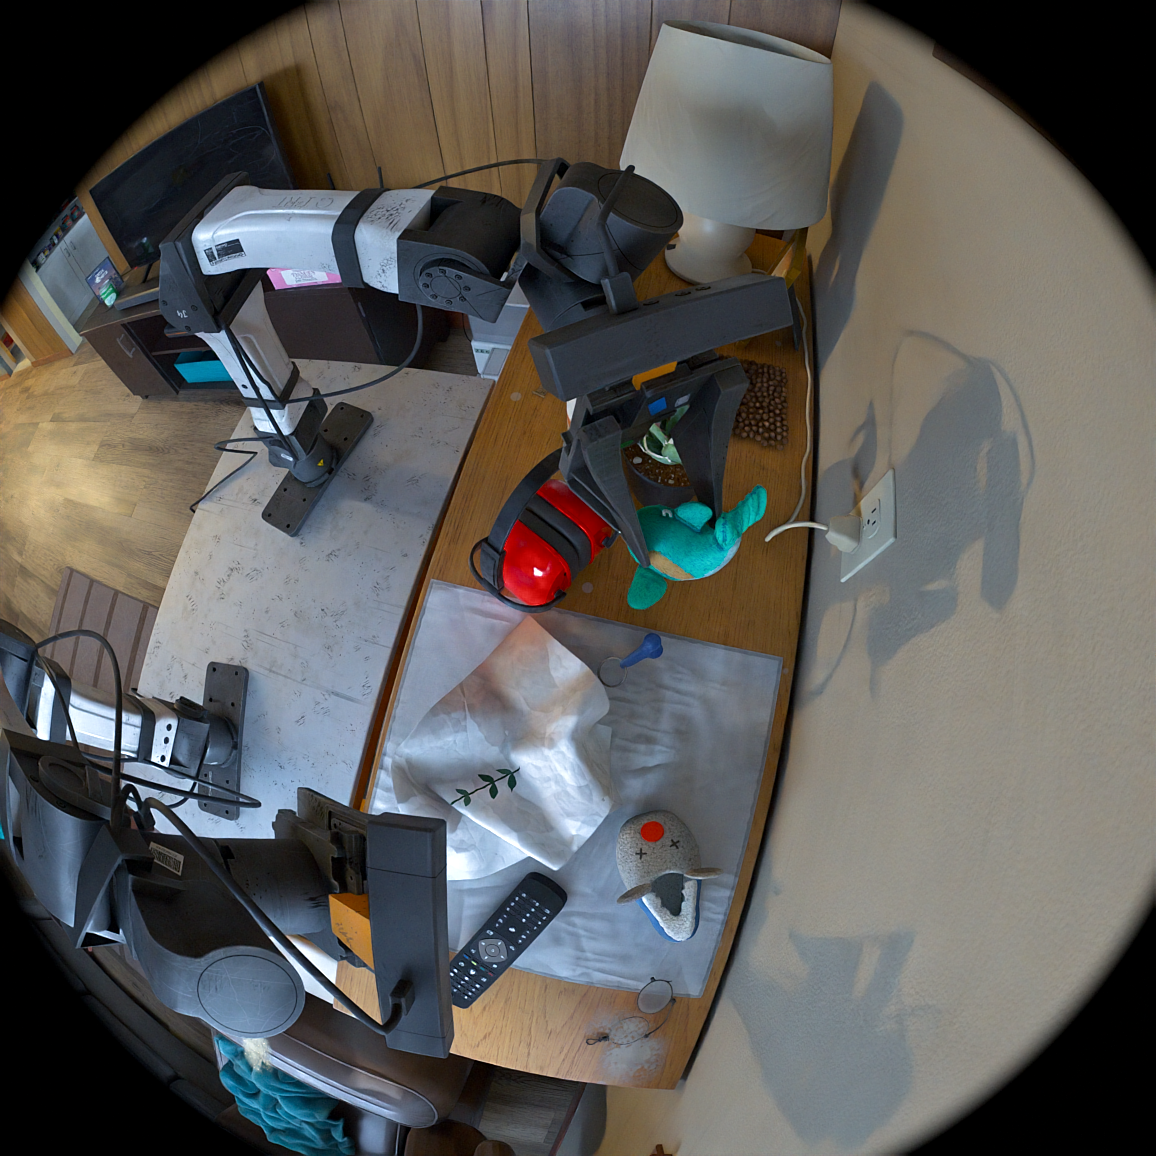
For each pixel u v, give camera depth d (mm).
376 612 625
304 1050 554
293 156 976
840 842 369
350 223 258
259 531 658
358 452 690
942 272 324
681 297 223
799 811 474
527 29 618
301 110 801
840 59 474
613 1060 442
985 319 265
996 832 192
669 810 537
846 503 540
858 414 533
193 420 1652
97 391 1774
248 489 678
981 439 281
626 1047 449
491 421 674
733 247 675
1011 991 115
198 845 133
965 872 204
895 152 375
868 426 500
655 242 251
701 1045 452
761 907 478
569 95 820
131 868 133
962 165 239
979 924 171
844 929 305
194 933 127
